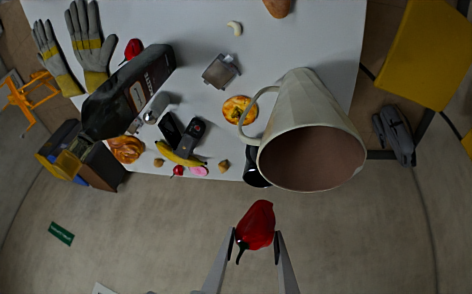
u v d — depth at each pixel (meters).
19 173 1.679
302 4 0.244
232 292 0.909
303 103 0.216
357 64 0.292
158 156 0.641
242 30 0.297
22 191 1.701
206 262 1.054
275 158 0.288
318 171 0.282
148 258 1.110
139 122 0.507
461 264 0.426
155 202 1.417
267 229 0.167
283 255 0.136
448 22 0.288
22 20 0.878
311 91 0.238
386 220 0.975
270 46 0.309
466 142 0.387
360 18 0.233
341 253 0.931
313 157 0.297
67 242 1.231
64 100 1.615
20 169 1.700
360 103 1.096
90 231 1.299
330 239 1.005
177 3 0.274
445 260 0.571
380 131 1.000
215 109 0.442
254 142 0.246
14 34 0.979
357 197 1.139
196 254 1.098
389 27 0.706
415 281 0.649
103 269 1.066
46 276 0.990
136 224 1.303
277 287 0.887
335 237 1.005
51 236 1.285
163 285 0.976
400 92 0.540
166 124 0.466
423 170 0.997
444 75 0.419
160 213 1.343
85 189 1.639
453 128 0.462
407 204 0.991
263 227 0.166
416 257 0.744
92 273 1.042
